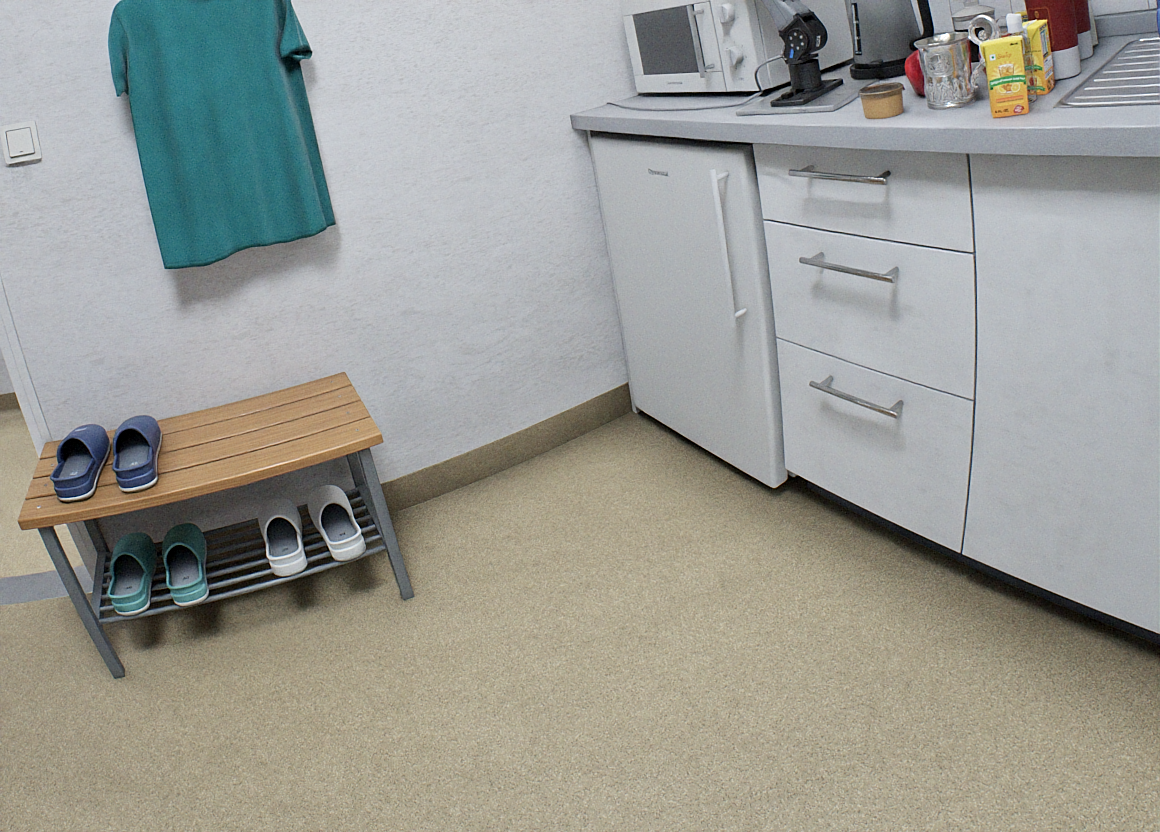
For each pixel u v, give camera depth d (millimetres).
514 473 1549
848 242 1019
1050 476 641
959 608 719
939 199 850
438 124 1632
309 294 1468
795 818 466
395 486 1465
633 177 1570
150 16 1348
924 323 876
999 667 567
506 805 604
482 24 1706
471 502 1455
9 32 1300
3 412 2091
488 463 1559
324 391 1364
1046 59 787
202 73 1382
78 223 1306
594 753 680
